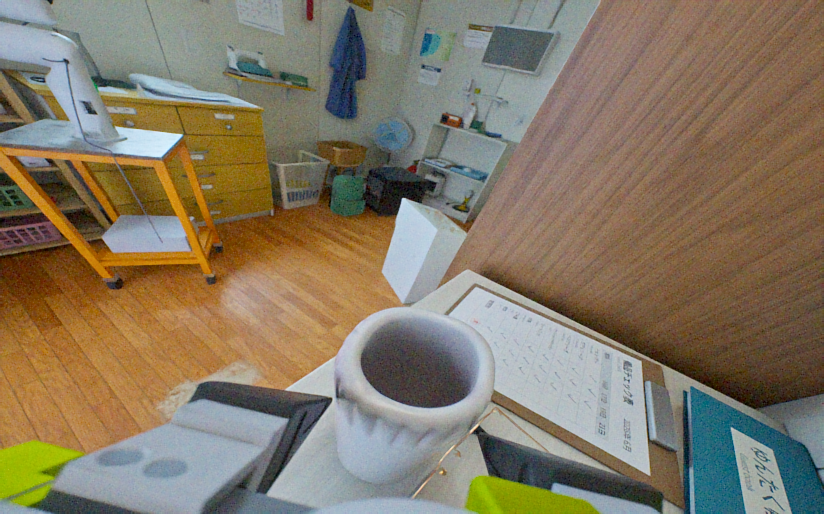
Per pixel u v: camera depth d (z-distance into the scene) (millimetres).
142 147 899
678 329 415
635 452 286
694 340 410
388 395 233
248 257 1578
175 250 1207
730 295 358
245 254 1595
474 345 125
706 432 312
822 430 325
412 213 1241
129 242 1117
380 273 1706
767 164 284
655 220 361
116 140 894
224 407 67
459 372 148
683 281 379
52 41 701
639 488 66
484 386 106
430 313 136
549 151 386
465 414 95
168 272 1359
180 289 1287
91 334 1027
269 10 1518
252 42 1565
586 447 281
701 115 291
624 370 382
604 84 320
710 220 331
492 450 103
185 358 1023
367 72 2192
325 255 1747
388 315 129
